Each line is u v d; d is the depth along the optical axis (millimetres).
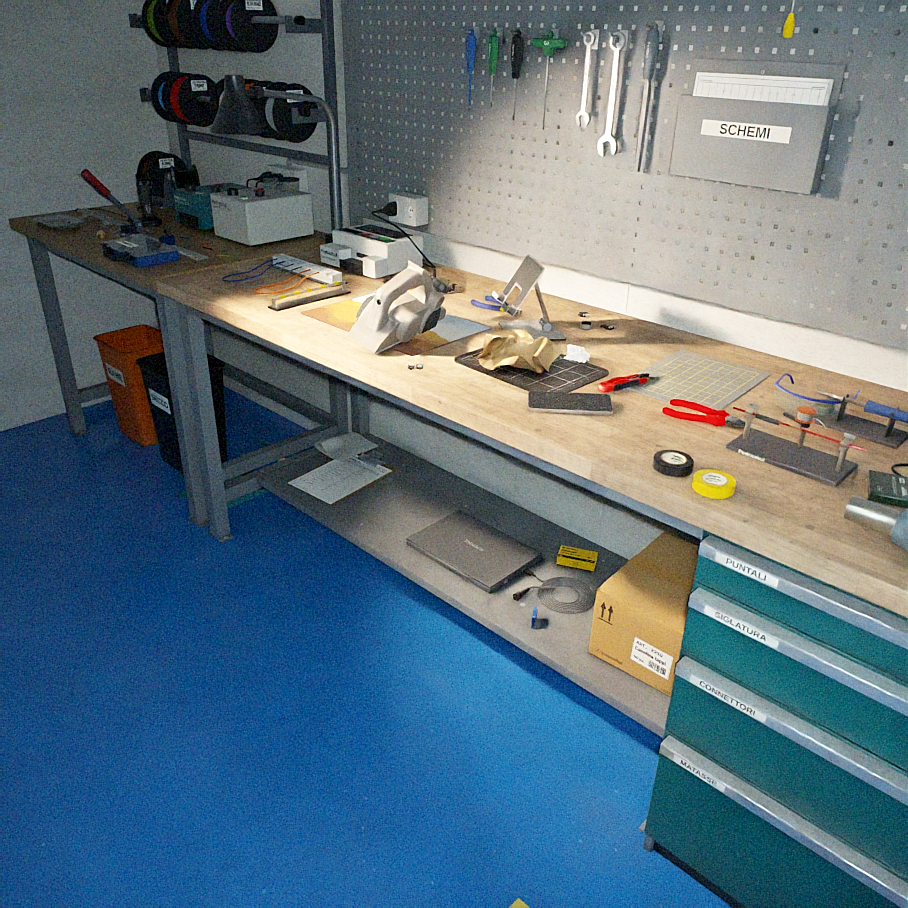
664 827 1646
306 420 3490
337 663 2226
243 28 2572
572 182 2074
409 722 2042
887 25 1490
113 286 3574
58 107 3171
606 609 1930
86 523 2820
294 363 3408
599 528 2503
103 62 3234
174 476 3124
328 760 1932
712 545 1308
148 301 3717
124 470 3158
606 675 1953
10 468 3153
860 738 1262
